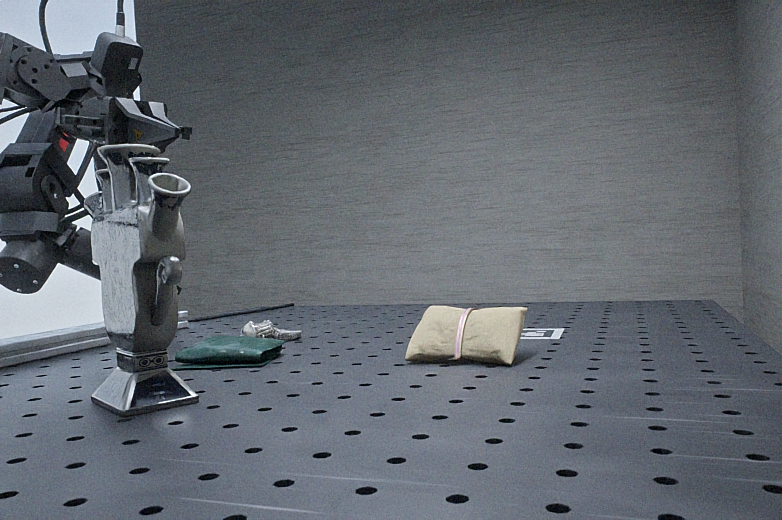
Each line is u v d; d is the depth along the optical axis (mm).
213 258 2962
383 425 492
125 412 557
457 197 2561
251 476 396
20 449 479
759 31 1812
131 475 409
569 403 530
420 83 2592
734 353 706
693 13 2250
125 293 579
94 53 778
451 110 2554
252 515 338
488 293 2535
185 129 847
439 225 2591
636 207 2338
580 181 2400
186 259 3012
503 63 2477
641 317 1035
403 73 2614
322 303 2783
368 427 489
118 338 603
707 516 311
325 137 2744
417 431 472
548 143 2433
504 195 2497
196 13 2935
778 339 1717
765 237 1827
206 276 2979
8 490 395
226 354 776
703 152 2257
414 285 2638
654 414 487
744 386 559
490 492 352
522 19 2446
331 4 2708
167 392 587
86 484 398
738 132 2199
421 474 385
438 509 334
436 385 619
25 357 886
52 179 831
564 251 2430
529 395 563
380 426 490
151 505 359
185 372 753
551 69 2418
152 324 573
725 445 411
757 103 1870
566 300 2435
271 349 801
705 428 447
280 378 690
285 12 2782
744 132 2089
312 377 687
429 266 2612
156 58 3019
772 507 318
